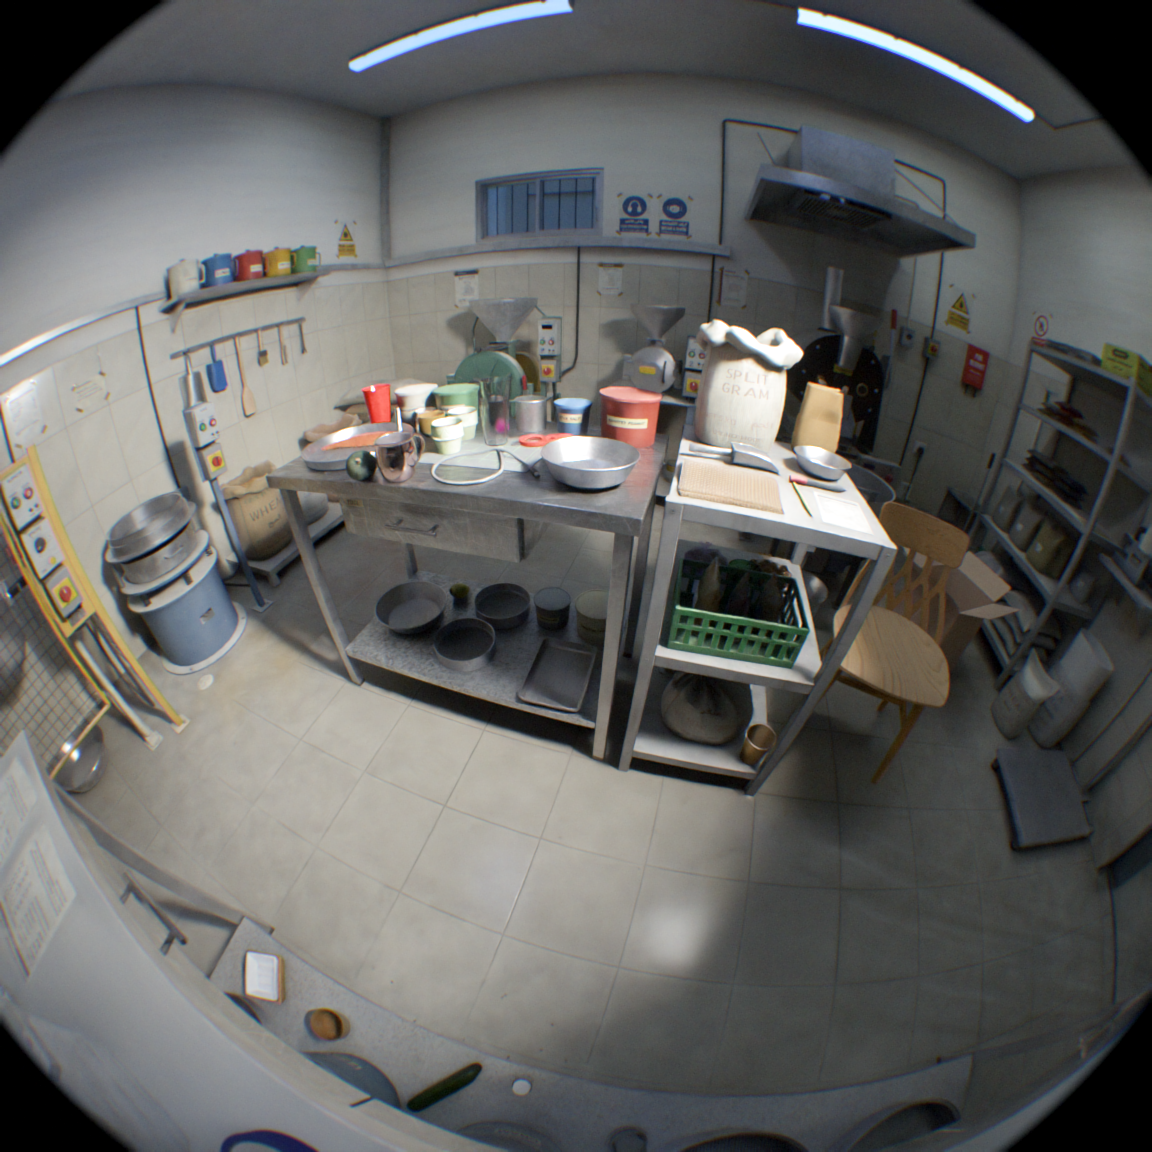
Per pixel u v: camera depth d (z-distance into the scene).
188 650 1.443
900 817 1.030
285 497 1.032
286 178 1.409
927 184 1.187
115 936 0.140
